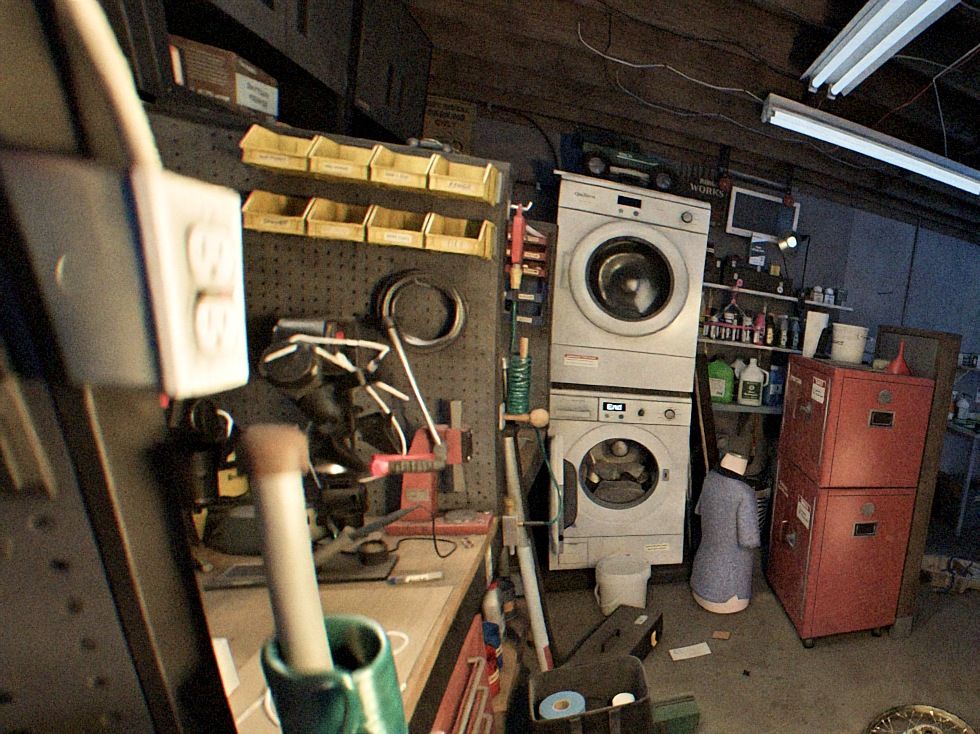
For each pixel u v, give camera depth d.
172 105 0.686
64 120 0.177
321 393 0.630
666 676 2.040
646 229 2.280
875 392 2.213
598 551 2.584
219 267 0.215
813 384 2.312
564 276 2.176
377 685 0.288
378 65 1.350
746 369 3.246
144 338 0.189
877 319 4.030
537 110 2.556
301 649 0.263
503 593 1.649
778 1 1.447
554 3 1.701
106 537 0.200
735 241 3.347
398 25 1.421
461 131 2.417
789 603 2.525
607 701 1.492
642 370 2.481
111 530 0.201
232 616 0.620
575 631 2.190
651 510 2.685
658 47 1.934
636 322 2.369
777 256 3.515
